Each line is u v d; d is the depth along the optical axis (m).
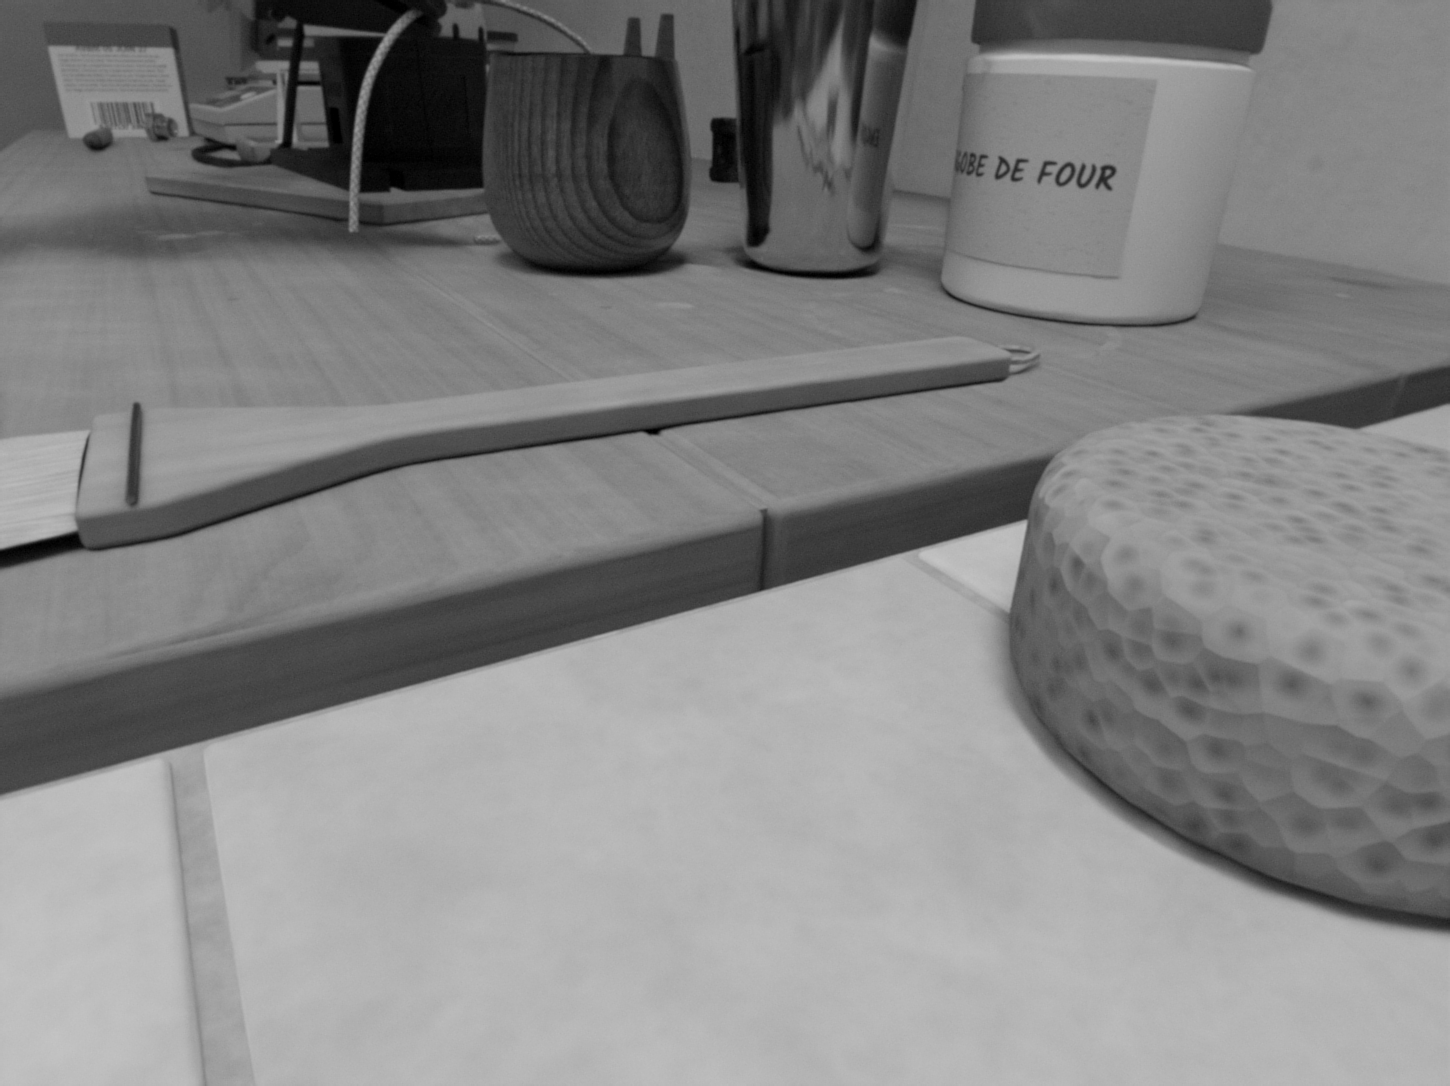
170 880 0.083
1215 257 0.454
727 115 0.897
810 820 0.093
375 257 0.372
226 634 0.121
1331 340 0.298
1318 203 0.460
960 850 0.090
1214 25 0.263
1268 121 0.473
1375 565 0.085
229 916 0.080
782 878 0.086
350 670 0.132
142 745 0.121
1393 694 0.073
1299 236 0.472
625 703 0.109
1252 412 0.232
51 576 0.131
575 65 0.309
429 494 0.162
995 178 0.300
